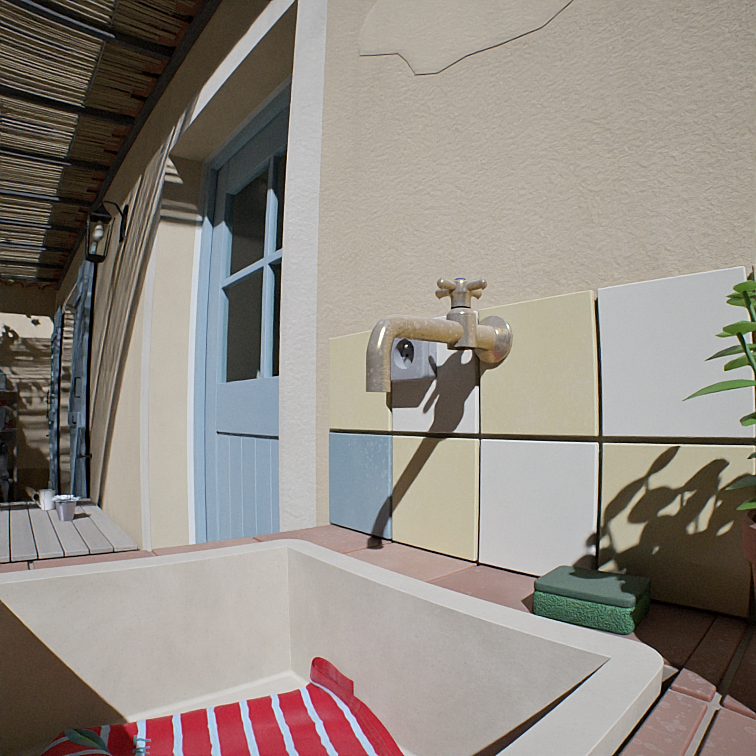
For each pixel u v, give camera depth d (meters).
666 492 0.409
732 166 0.370
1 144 2.324
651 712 0.246
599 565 0.456
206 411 1.805
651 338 0.426
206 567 0.550
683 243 0.409
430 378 0.634
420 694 0.433
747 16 0.356
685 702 0.250
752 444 0.361
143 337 1.802
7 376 5.234
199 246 1.848
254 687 0.568
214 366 1.758
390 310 0.725
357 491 0.753
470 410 0.593
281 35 1.151
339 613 0.534
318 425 0.858
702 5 0.383
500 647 0.369
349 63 0.833
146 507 1.722
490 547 0.561
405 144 0.710
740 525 0.355
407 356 0.668
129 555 0.576
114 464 2.190
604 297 0.464
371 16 0.783
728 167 0.373
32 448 5.403
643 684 0.257
